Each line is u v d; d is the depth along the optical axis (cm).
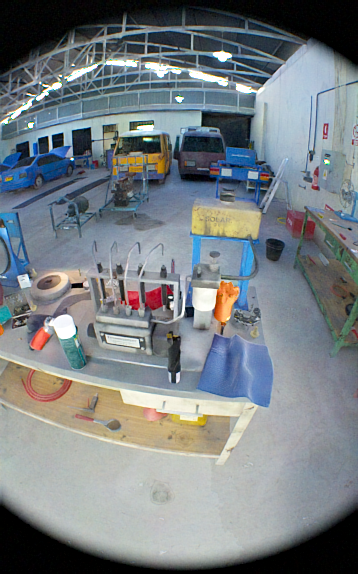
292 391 158.3
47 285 106.7
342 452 111.0
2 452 102.9
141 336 74.8
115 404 130.0
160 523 85.0
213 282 68.8
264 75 570.1
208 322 88.8
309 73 302.0
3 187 729.8
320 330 210.9
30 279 117.7
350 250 161.8
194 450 108.4
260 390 69.1
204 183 762.3
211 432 117.4
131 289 112.2
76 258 318.7
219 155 719.8
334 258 312.6
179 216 462.4
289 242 380.6
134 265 303.3
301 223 378.4
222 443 111.5
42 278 111.9
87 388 137.3
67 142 1151.7
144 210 494.5
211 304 74.8
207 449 108.8
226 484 105.7
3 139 1070.1
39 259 317.9
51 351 79.0
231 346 83.1
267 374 74.1
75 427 114.0
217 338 87.1
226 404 75.0
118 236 379.4
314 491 92.9
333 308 206.5
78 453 116.7
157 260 314.7
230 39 400.9
